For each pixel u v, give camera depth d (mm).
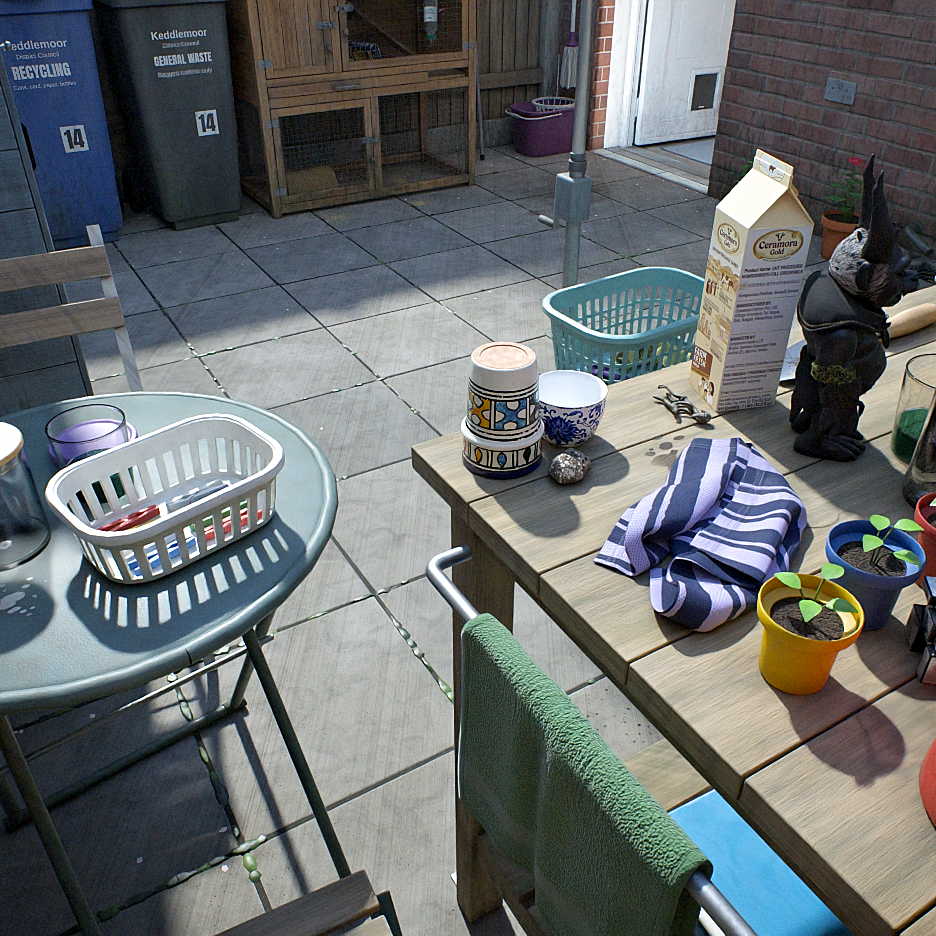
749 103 4076
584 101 2664
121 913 1371
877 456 909
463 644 788
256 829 1493
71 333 1616
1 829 1491
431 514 2230
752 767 592
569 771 670
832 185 3549
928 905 514
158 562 955
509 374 818
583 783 657
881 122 3545
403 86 4151
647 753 1329
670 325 2551
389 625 1897
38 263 1585
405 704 1717
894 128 3504
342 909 903
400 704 1717
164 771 1588
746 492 843
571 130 5075
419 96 4768
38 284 1588
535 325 3169
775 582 653
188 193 3931
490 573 978
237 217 4122
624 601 727
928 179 3443
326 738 1650
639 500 841
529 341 3059
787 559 751
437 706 1712
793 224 878
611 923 678
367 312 3264
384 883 1412
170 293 3410
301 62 3863
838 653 679
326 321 3197
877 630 699
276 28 3743
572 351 2648
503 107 5189
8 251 1665
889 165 3568
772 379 976
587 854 687
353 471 2390
